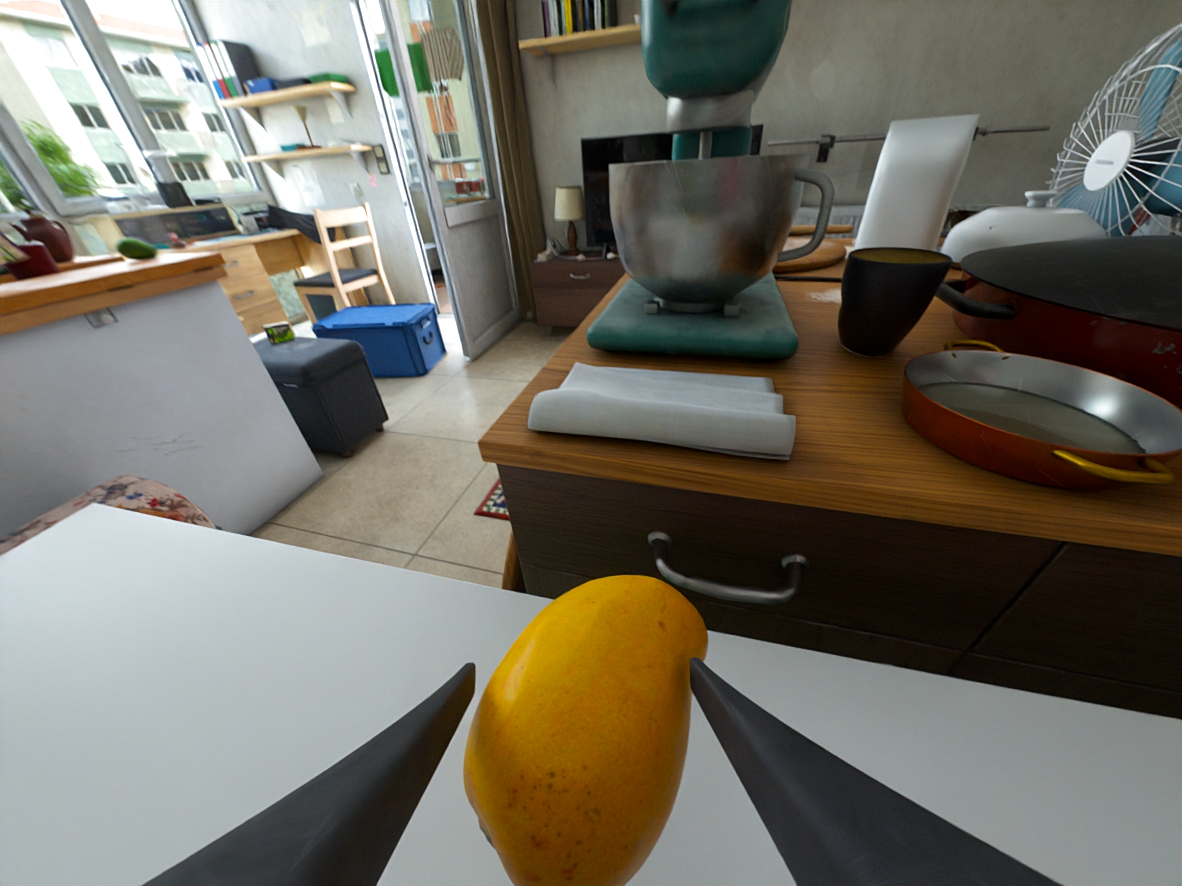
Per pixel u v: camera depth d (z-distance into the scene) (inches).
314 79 96.05
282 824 2.50
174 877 2.10
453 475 61.91
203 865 2.19
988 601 11.59
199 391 46.23
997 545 10.53
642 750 4.48
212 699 9.22
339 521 54.84
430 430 73.29
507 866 4.03
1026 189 78.29
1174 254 12.34
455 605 10.97
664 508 13.03
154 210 92.29
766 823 3.17
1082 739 7.66
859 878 2.14
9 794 7.83
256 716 8.88
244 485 52.09
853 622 13.58
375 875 2.73
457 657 9.78
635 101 87.61
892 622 13.09
